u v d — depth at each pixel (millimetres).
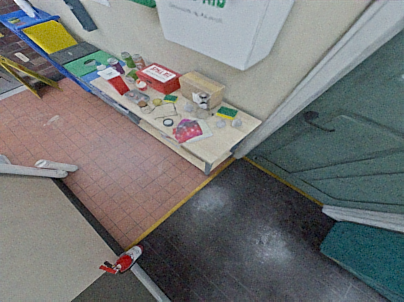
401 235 856
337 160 810
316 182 1132
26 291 633
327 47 389
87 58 1313
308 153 904
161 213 1355
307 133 776
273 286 1102
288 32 414
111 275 958
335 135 678
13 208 921
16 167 1128
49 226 975
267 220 1312
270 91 616
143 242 1250
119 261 977
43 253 808
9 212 883
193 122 771
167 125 745
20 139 1772
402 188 691
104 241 1177
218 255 1198
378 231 962
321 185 1123
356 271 894
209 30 421
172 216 1341
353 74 452
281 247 1215
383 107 474
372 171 712
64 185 1469
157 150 1667
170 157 1623
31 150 1697
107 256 1069
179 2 407
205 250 1215
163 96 898
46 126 1859
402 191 705
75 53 1358
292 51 446
